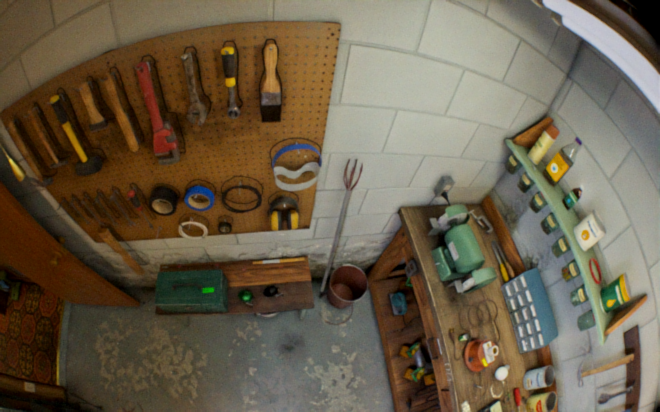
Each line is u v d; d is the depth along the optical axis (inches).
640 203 10.05
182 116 24.55
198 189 32.69
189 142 27.82
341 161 35.81
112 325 58.76
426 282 39.00
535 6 12.14
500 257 42.18
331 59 21.63
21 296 53.90
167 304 44.22
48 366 43.81
